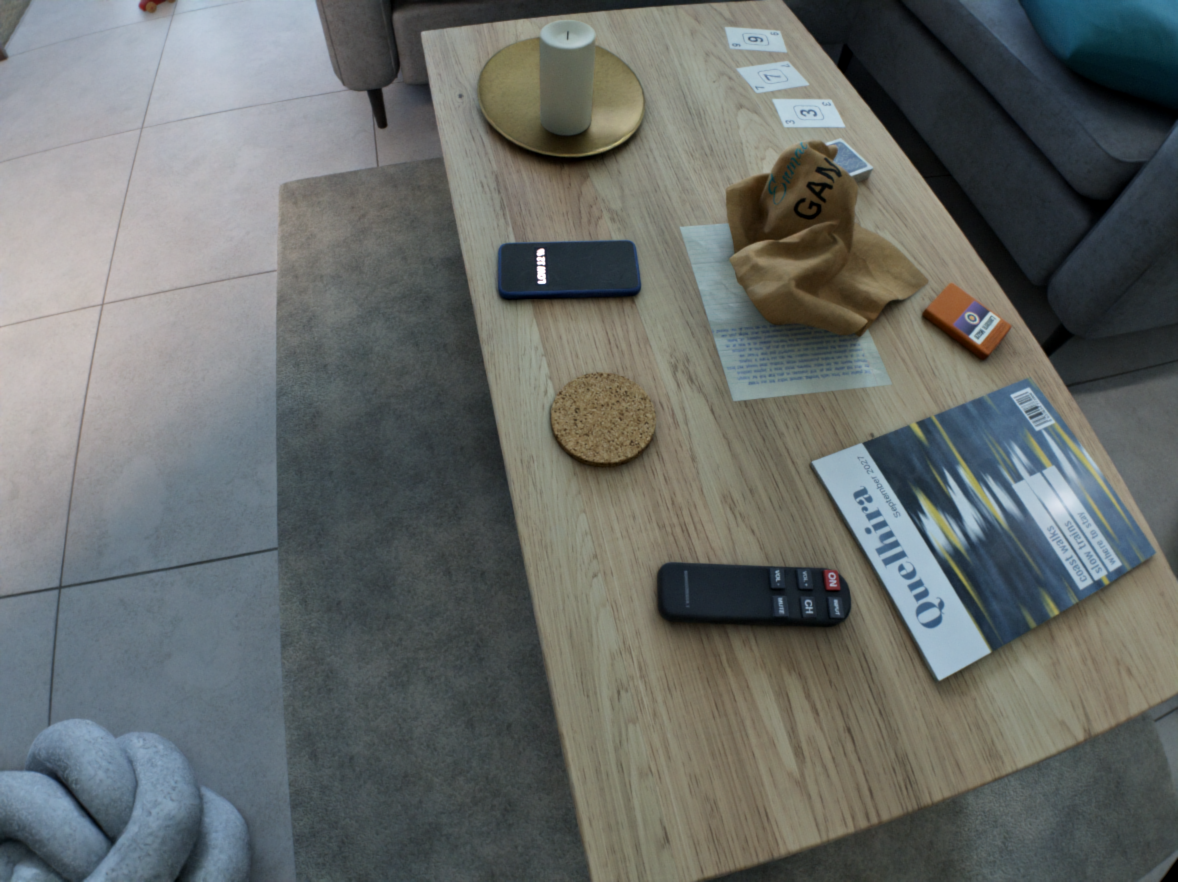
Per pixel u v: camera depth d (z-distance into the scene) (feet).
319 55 5.589
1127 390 3.895
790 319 2.045
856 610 1.739
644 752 1.564
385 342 3.986
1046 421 2.020
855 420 2.038
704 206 2.509
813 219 2.182
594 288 2.250
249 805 2.740
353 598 3.206
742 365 2.136
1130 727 2.861
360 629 3.132
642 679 1.651
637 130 2.737
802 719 1.601
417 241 4.411
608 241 2.362
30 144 5.060
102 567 3.269
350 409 3.747
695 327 2.214
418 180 4.716
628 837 1.469
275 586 3.245
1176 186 2.619
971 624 1.697
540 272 2.283
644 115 2.790
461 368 3.896
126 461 3.581
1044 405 2.051
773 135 2.738
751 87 2.914
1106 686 1.618
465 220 2.458
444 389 3.821
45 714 2.885
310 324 4.051
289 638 3.103
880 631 1.710
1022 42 3.380
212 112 5.189
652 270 2.341
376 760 2.841
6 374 3.874
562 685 1.642
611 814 1.494
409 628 3.138
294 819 2.709
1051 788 2.746
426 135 5.001
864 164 2.575
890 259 2.350
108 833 2.257
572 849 2.673
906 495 1.889
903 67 4.381
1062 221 3.390
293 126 5.070
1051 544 1.809
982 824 2.686
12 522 3.378
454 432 3.678
